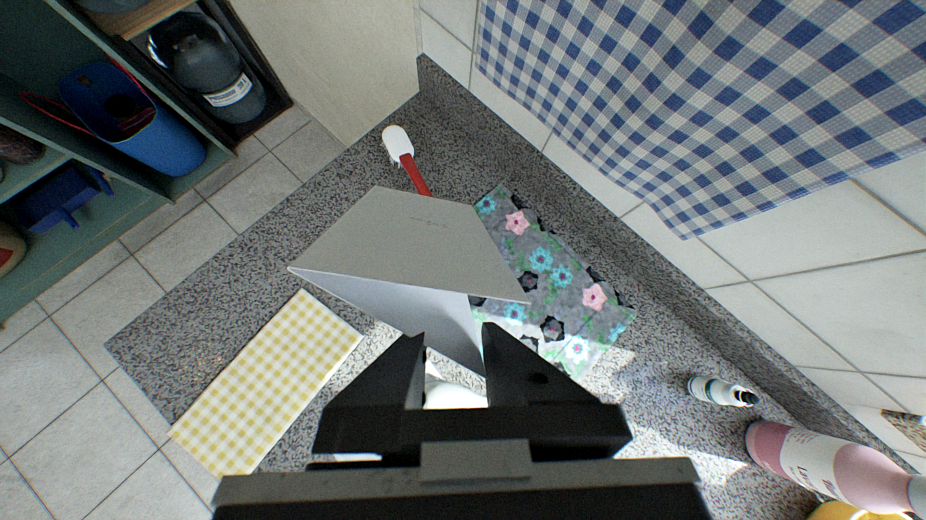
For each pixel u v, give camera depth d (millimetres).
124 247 1331
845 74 166
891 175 222
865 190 238
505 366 106
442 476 62
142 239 1345
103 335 1243
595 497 64
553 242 513
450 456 64
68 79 1166
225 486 62
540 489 65
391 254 156
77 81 1187
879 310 294
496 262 180
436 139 546
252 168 1462
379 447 69
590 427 70
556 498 64
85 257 1290
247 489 62
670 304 494
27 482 1111
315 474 65
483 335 167
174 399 419
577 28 243
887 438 400
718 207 271
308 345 446
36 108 1000
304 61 980
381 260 146
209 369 431
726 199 261
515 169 529
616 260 512
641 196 331
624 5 211
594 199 464
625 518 62
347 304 467
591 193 463
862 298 297
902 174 217
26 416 1158
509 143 488
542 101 323
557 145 440
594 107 284
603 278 508
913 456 391
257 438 412
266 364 436
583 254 516
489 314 476
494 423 70
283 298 462
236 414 418
